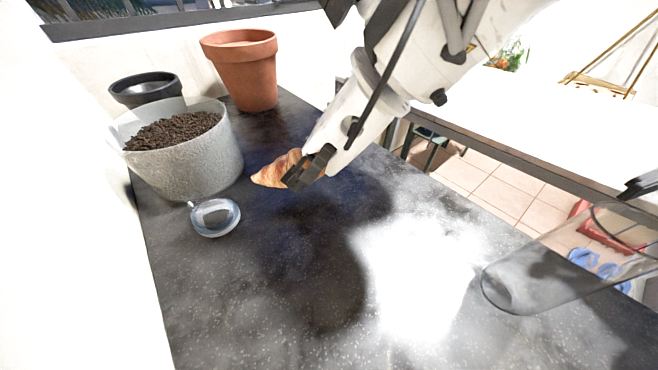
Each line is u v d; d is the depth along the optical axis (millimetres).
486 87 600
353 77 176
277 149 428
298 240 288
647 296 949
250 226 303
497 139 424
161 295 240
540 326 219
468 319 223
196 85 560
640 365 197
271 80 501
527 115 490
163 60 491
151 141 307
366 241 286
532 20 1557
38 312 123
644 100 1356
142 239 293
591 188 355
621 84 1394
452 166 1600
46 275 139
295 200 336
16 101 213
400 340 211
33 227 151
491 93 573
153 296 238
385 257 271
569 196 1391
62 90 332
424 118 518
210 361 200
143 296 222
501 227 301
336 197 340
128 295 201
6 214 138
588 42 1414
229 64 435
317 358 202
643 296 964
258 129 480
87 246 189
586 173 355
